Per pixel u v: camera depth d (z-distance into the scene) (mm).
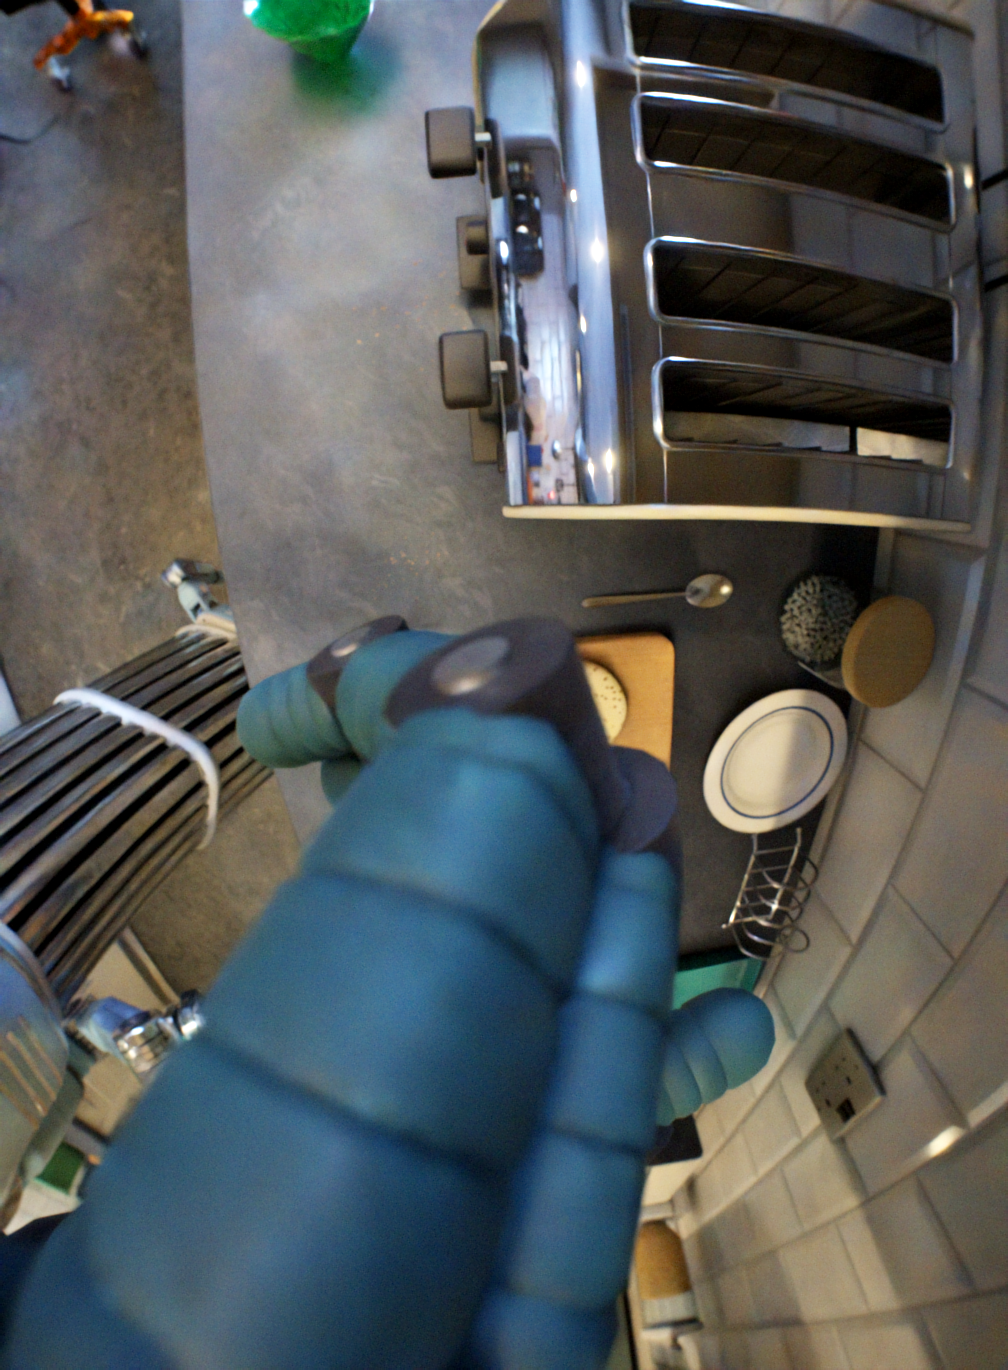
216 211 260
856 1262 283
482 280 280
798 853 515
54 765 510
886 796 384
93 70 628
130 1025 376
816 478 178
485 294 302
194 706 760
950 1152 230
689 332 156
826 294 163
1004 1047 212
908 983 325
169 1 573
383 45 210
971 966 259
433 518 369
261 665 414
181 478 1151
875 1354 215
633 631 407
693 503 183
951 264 133
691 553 381
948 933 289
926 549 317
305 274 289
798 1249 379
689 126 128
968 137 107
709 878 523
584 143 127
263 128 233
